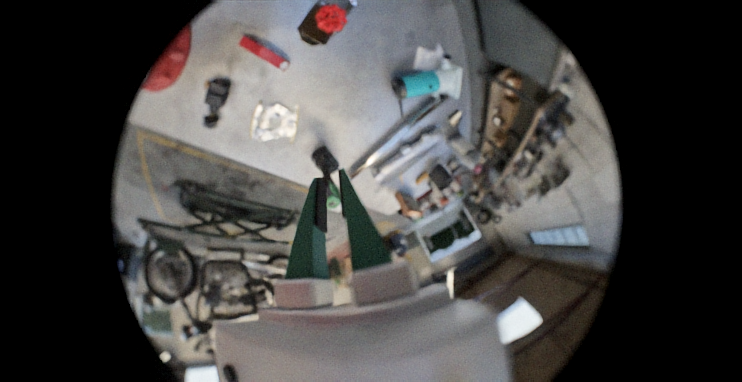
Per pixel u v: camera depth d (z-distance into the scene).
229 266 0.927
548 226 1.336
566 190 0.732
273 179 1.370
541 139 0.881
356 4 0.098
